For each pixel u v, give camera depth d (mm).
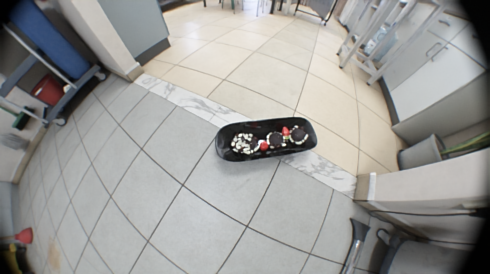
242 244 343
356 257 257
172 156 473
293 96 621
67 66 410
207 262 310
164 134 515
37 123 420
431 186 118
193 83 654
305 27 1278
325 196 406
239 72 696
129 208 370
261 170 456
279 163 470
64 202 321
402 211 218
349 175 438
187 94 617
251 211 394
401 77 493
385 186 272
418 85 346
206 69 712
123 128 529
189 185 428
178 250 322
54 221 258
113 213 351
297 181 437
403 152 432
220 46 857
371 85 765
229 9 1597
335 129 539
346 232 334
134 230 335
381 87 765
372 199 301
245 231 363
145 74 724
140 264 278
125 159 458
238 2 2049
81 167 420
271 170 456
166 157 471
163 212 379
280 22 1274
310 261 301
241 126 472
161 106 585
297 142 452
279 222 374
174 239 339
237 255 325
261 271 297
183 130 524
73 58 423
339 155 480
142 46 678
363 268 249
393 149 490
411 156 362
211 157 476
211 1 2220
